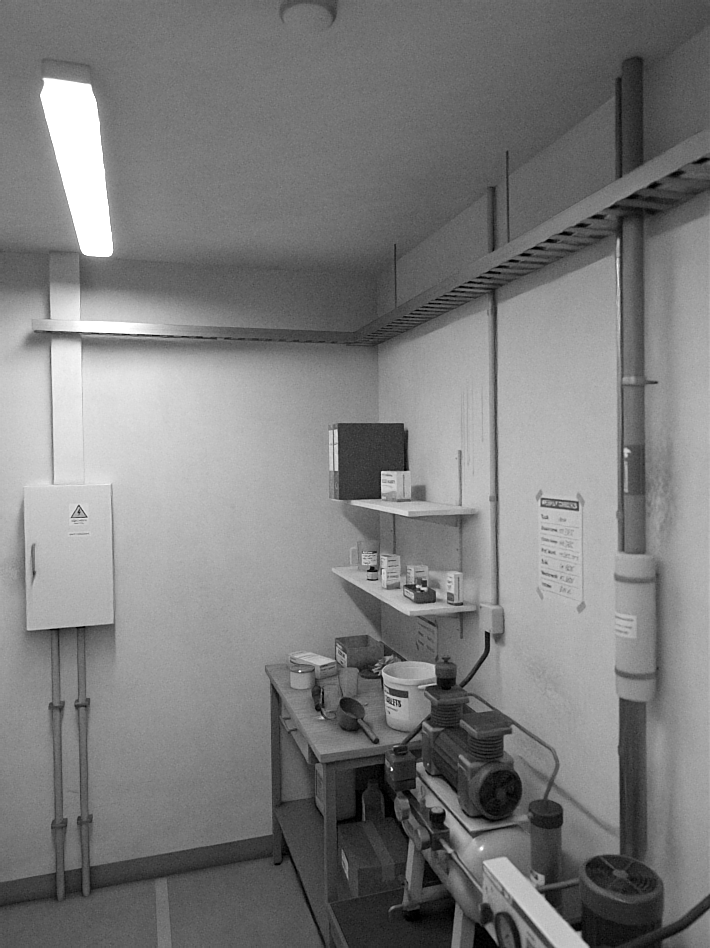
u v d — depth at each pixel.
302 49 1.471
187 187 2.214
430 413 2.767
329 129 1.833
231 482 3.154
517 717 2.170
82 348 2.959
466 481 2.476
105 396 2.989
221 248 2.867
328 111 1.737
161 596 3.070
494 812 1.767
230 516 3.155
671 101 1.506
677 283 1.499
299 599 3.256
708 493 1.428
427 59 1.515
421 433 2.858
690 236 1.462
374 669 2.812
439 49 1.478
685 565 1.492
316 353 3.263
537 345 2.024
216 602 3.142
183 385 3.085
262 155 1.986
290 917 2.799
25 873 2.923
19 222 2.520
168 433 3.069
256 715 3.204
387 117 1.772
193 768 3.123
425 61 1.522
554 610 1.966
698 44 1.431
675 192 1.392
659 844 1.583
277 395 3.211
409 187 2.239
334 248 2.888
